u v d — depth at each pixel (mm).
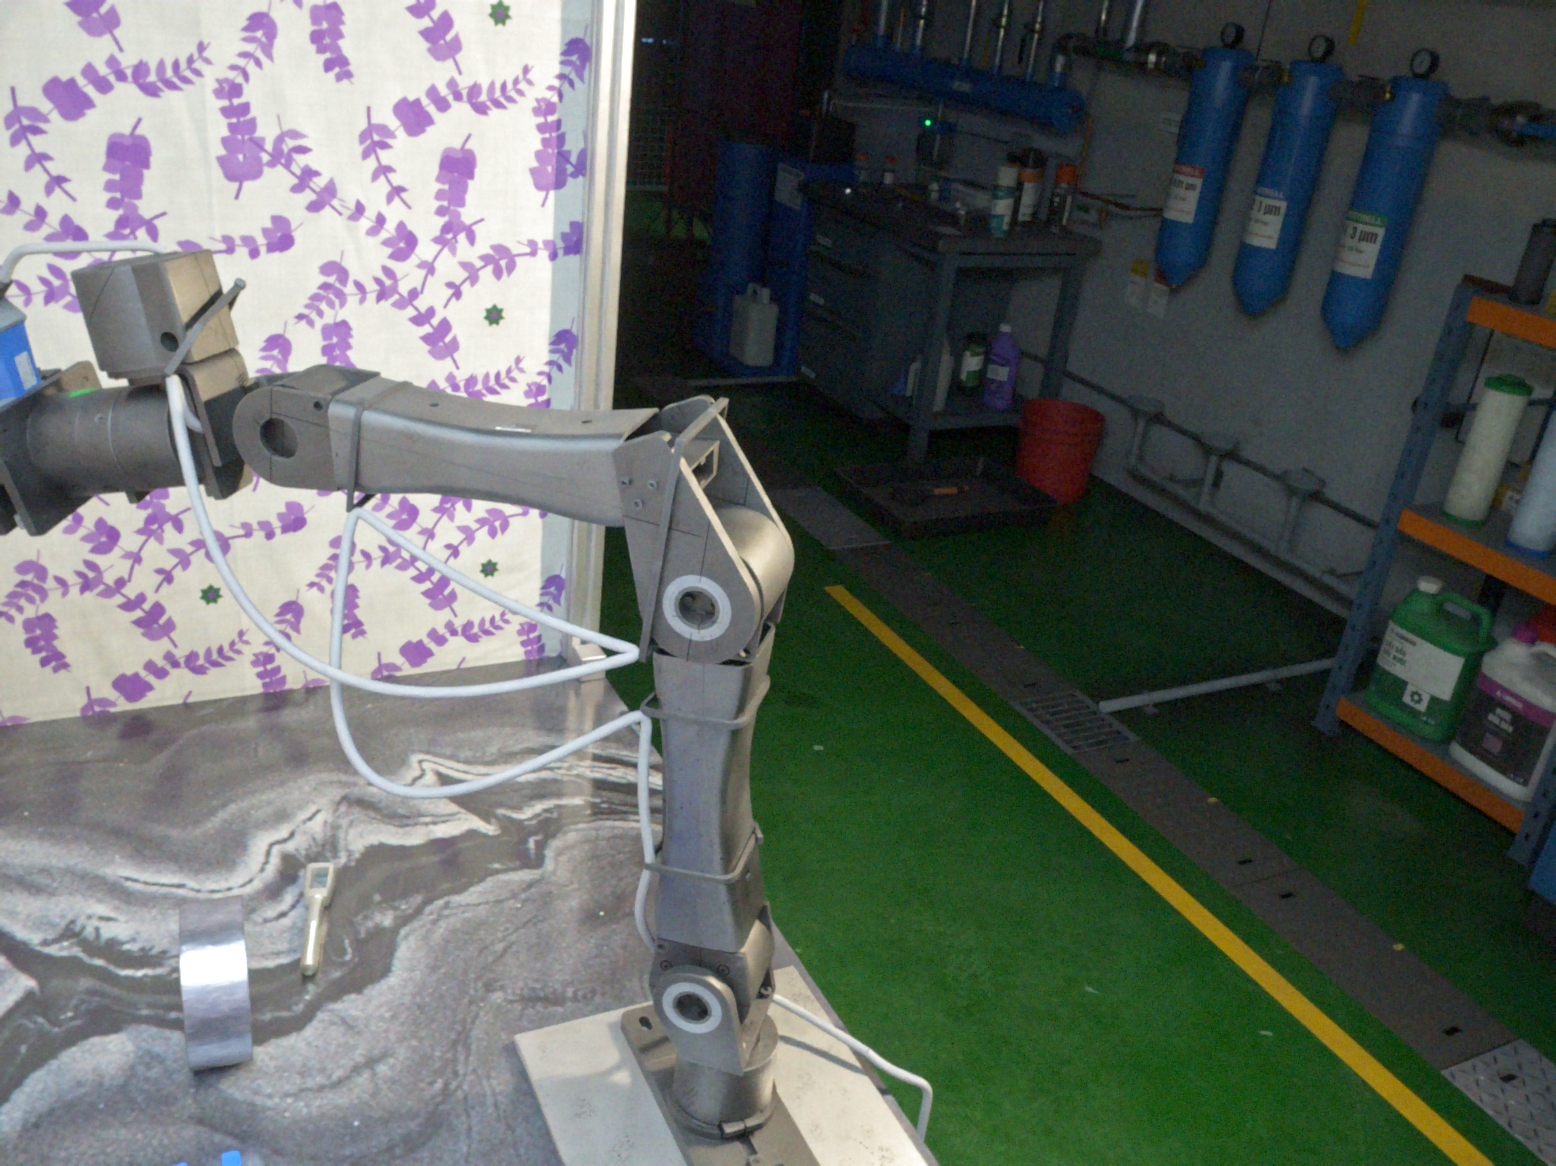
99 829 1082
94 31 1006
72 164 1037
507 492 708
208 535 716
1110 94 4157
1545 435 2524
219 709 1258
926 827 2496
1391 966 2278
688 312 5736
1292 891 2442
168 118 1052
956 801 2585
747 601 685
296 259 1137
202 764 1177
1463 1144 1930
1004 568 3627
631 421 704
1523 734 2589
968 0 4384
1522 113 2757
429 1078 889
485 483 709
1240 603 3587
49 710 1210
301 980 957
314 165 1112
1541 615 2852
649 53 11652
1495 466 2640
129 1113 838
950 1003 2078
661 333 5387
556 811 1171
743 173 4849
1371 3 3311
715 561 681
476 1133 853
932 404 4145
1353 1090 2004
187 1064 878
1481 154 3096
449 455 708
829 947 2165
